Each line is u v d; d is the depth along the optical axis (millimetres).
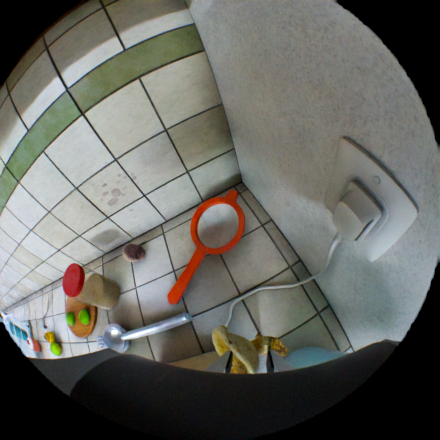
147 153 321
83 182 304
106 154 286
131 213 403
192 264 337
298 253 312
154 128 293
